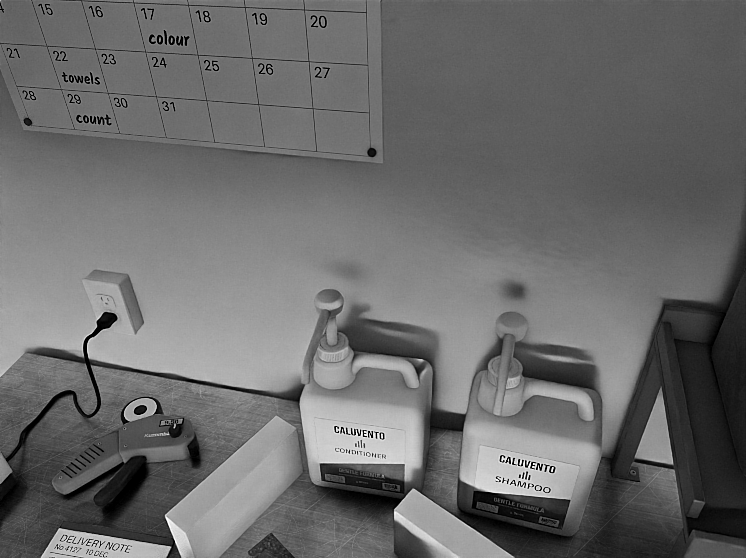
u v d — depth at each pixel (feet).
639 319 2.975
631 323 3.000
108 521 3.276
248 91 2.751
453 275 3.089
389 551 3.108
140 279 3.667
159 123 2.966
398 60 2.516
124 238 3.497
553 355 3.239
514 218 2.815
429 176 2.794
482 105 2.541
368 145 2.764
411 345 3.446
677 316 2.759
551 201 2.721
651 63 2.292
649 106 2.384
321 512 3.290
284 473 3.329
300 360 3.747
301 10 2.480
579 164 2.589
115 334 4.038
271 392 4.000
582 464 2.754
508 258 2.951
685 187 2.537
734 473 2.265
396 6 2.393
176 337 3.904
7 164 3.380
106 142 3.126
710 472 2.271
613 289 2.911
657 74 2.309
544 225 2.799
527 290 3.034
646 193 2.593
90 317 3.996
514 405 2.844
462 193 2.804
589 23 2.263
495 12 2.319
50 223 3.572
